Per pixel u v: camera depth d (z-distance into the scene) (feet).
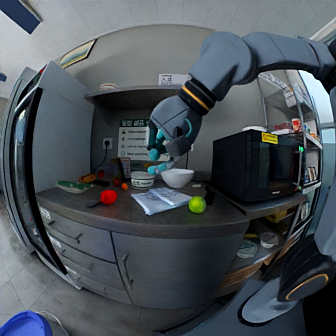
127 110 2.709
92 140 2.793
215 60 0.337
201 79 0.401
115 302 1.193
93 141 2.794
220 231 0.844
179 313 1.014
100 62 2.648
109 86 1.901
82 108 2.137
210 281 0.927
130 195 1.532
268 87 2.440
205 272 0.917
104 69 2.661
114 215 0.950
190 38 2.470
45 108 1.124
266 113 2.522
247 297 0.280
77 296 0.798
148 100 2.198
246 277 1.365
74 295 0.766
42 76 0.768
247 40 0.221
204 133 2.662
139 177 1.793
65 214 0.909
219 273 0.913
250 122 2.577
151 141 0.661
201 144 2.680
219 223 0.856
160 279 0.945
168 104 0.521
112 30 2.451
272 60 0.196
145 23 2.392
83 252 0.993
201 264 0.910
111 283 0.998
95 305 0.799
